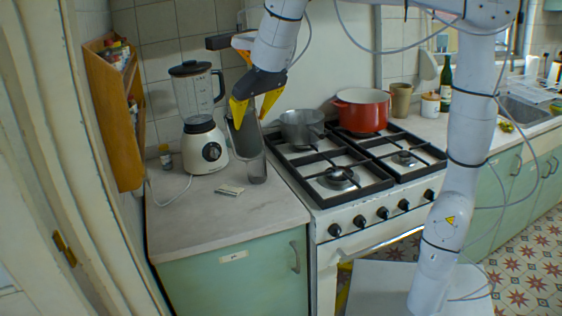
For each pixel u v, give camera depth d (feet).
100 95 1.851
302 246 3.203
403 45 5.021
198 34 3.868
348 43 4.407
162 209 3.160
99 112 1.889
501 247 5.880
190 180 3.612
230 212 3.065
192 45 3.898
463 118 1.623
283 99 4.388
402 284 2.652
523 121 5.442
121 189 2.144
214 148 3.573
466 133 1.638
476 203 4.248
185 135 3.599
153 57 3.775
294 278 3.363
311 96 4.521
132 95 3.004
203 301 3.045
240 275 3.069
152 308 2.342
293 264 3.266
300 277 3.391
